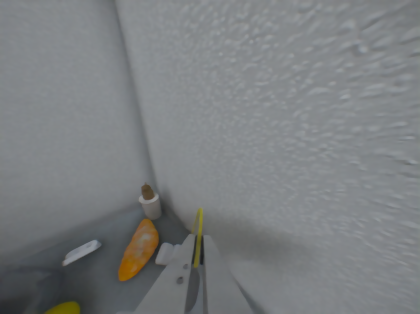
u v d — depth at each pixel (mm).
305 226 94
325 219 82
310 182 79
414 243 58
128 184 351
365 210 65
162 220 383
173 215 440
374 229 66
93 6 145
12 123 157
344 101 55
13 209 212
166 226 365
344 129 59
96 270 248
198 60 100
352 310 95
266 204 112
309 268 108
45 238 283
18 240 247
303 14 53
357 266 80
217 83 97
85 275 239
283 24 59
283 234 113
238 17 70
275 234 120
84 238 302
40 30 132
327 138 64
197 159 165
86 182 267
